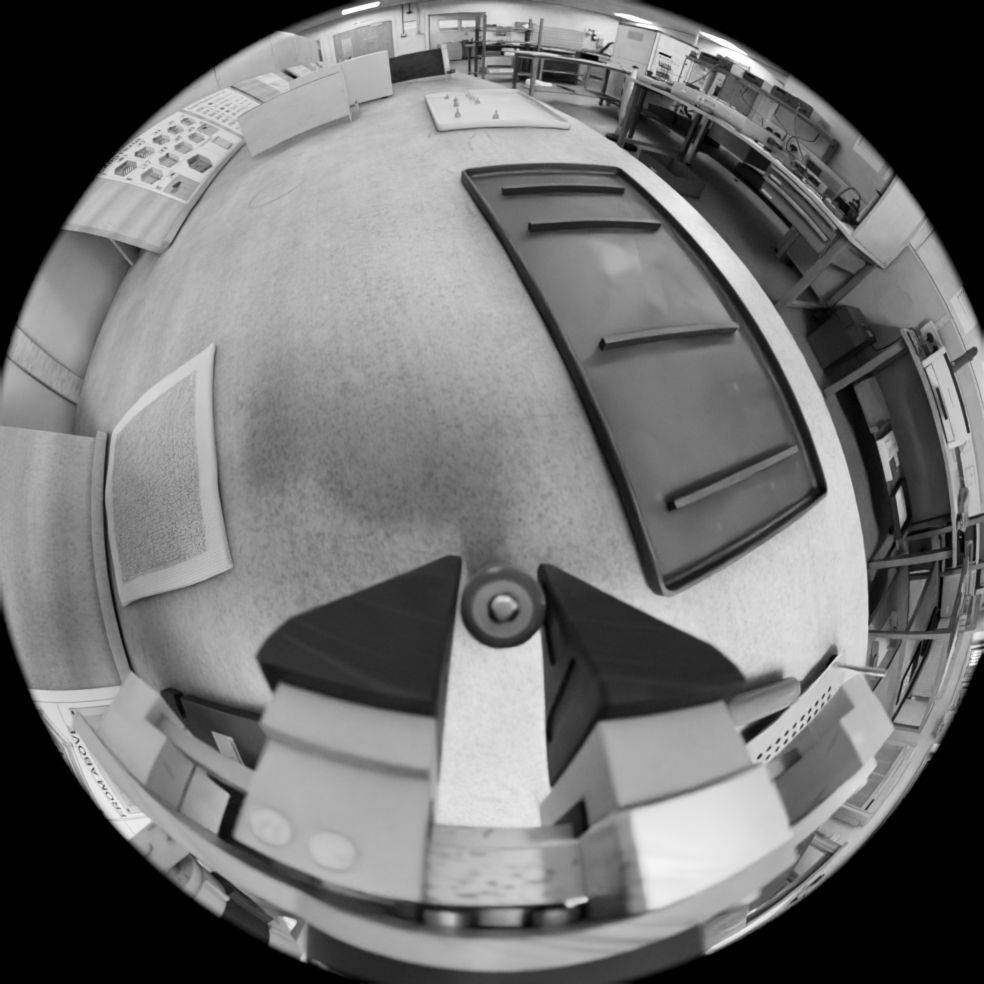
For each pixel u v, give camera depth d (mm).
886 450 839
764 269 1321
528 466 145
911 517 791
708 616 135
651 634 56
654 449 146
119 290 181
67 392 124
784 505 144
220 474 140
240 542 135
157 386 144
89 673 66
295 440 145
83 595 90
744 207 1505
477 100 229
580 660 51
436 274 164
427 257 167
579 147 209
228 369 151
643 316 160
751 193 1622
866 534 1037
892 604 769
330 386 150
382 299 160
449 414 149
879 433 912
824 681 117
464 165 192
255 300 161
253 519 137
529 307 161
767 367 159
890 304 621
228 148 235
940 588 968
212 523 130
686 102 631
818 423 159
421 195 181
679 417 149
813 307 1121
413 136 210
